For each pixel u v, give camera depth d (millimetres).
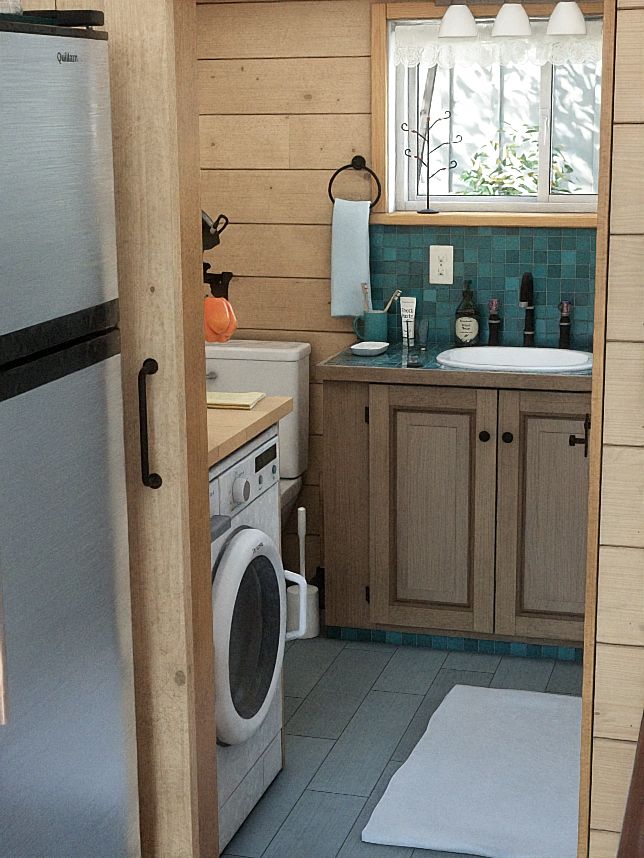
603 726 2466
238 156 4560
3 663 1922
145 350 2488
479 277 4425
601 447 2371
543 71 4349
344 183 4486
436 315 4488
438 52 4330
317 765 3529
